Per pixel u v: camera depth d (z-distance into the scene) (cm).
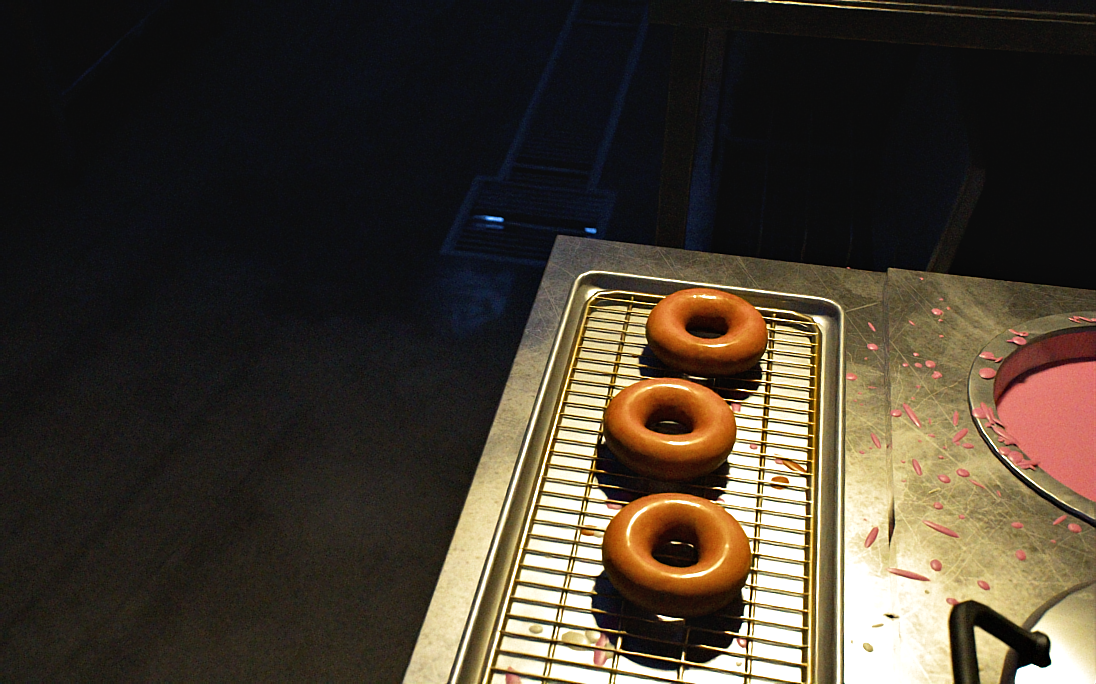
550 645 73.1
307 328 245.8
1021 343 93.1
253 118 311.9
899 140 231.5
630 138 307.1
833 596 75.8
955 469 83.3
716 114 242.2
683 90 159.9
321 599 192.7
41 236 269.4
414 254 266.6
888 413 89.0
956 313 96.7
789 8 148.0
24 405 227.2
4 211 276.6
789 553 80.0
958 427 86.5
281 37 347.9
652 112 317.7
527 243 271.2
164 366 236.2
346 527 204.4
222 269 261.1
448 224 275.9
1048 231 251.5
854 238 230.2
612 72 335.0
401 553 200.1
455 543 80.4
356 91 324.3
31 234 269.9
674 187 168.5
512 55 342.1
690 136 163.5
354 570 197.3
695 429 84.1
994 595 75.0
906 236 213.8
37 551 200.3
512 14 362.7
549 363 92.4
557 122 313.2
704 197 241.1
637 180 291.6
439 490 211.2
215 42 344.4
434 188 287.7
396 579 195.9
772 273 104.6
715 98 240.3
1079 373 94.8
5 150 296.8
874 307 101.0
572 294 99.3
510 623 75.3
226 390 230.9
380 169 294.0
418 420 225.0
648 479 83.6
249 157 297.1
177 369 235.5
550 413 90.0
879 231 227.8
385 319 248.5
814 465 84.8
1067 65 233.8
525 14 362.8
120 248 266.5
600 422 89.5
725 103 248.4
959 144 190.7
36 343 241.1
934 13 145.3
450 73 333.2
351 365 237.0
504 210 280.9
